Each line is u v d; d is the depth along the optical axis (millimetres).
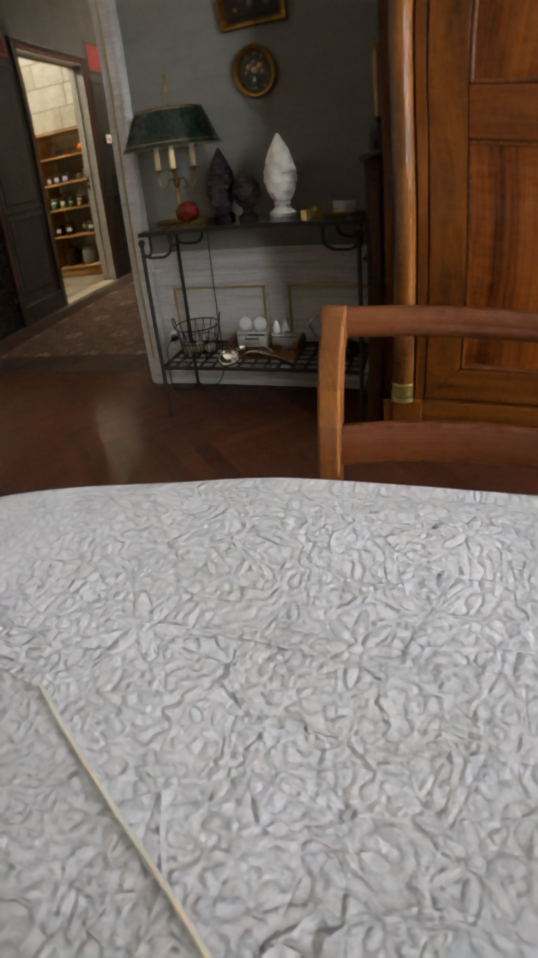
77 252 5741
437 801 257
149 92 1924
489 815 246
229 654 362
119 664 358
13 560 460
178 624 388
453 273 1508
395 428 562
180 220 1936
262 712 320
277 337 2303
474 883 218
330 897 220
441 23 1135
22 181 3693
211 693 335
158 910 218
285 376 2517
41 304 4173
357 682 333
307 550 446
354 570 421
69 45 3896
